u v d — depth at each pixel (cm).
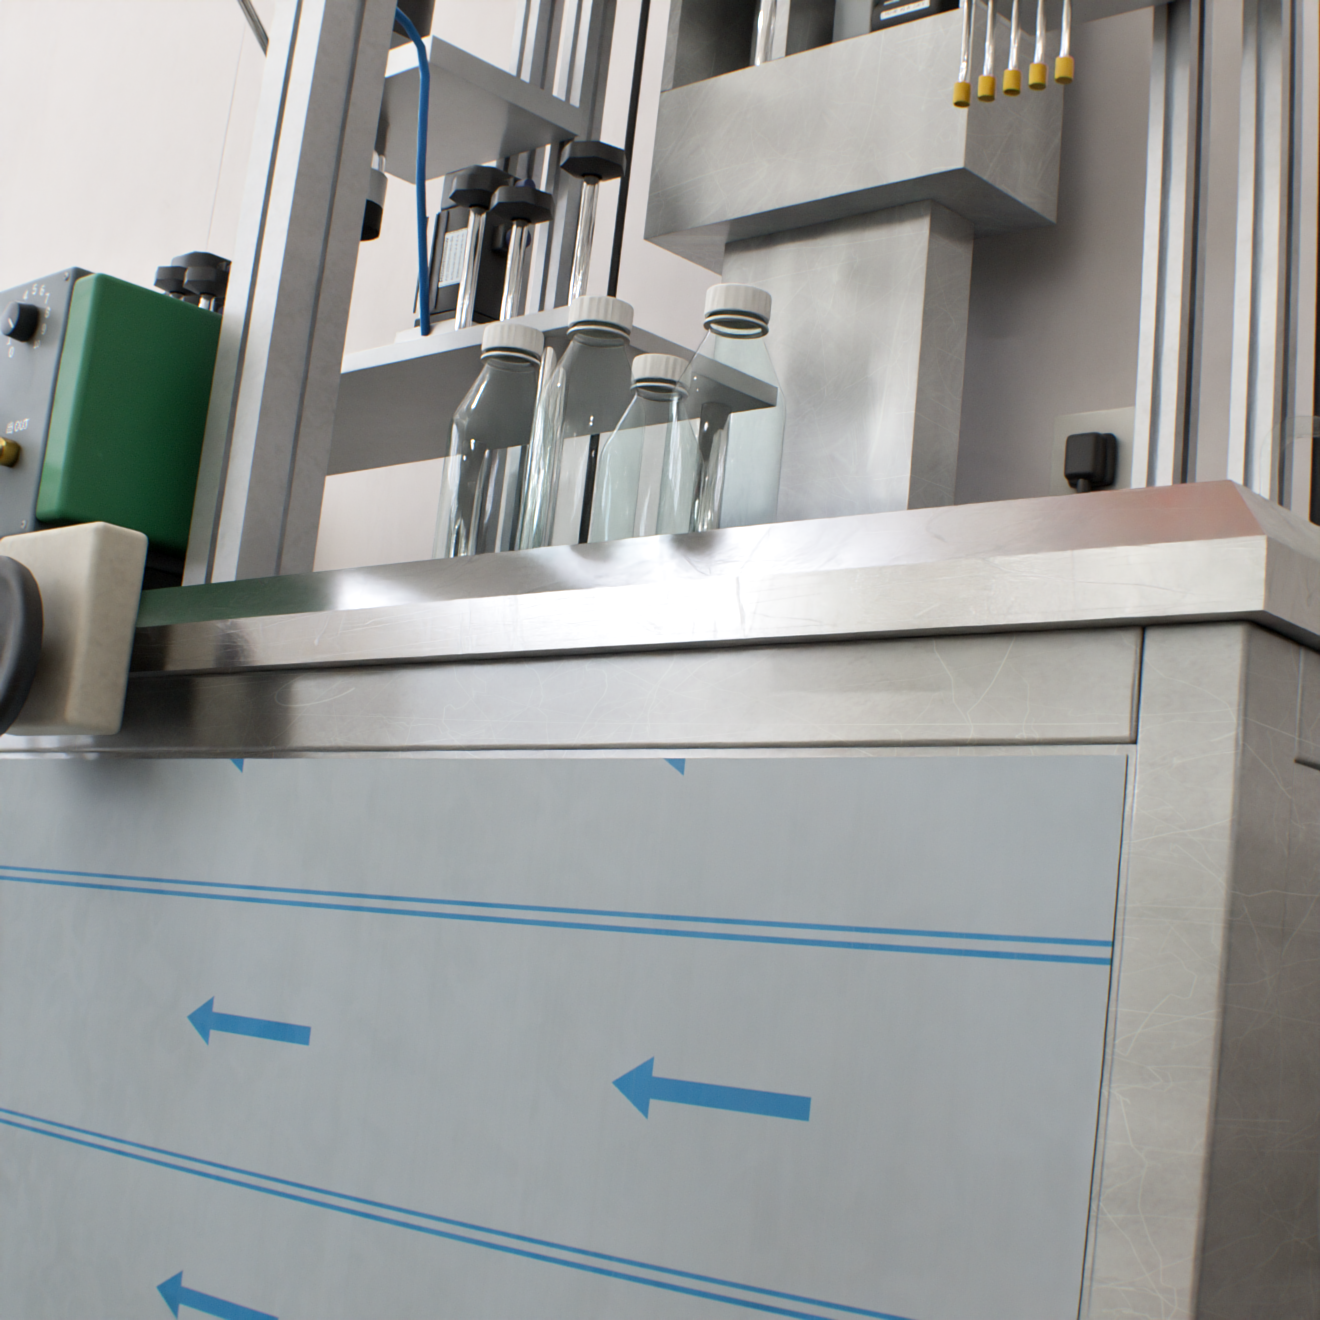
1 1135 126.6
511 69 187.8
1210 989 73.4
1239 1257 73.6
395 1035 103.0
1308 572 76.3
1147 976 75.2
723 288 107.5
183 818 118.9
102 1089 119.7
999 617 81.3
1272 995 75.7
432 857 103.5
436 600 105.0
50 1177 121.9
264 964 111.2
